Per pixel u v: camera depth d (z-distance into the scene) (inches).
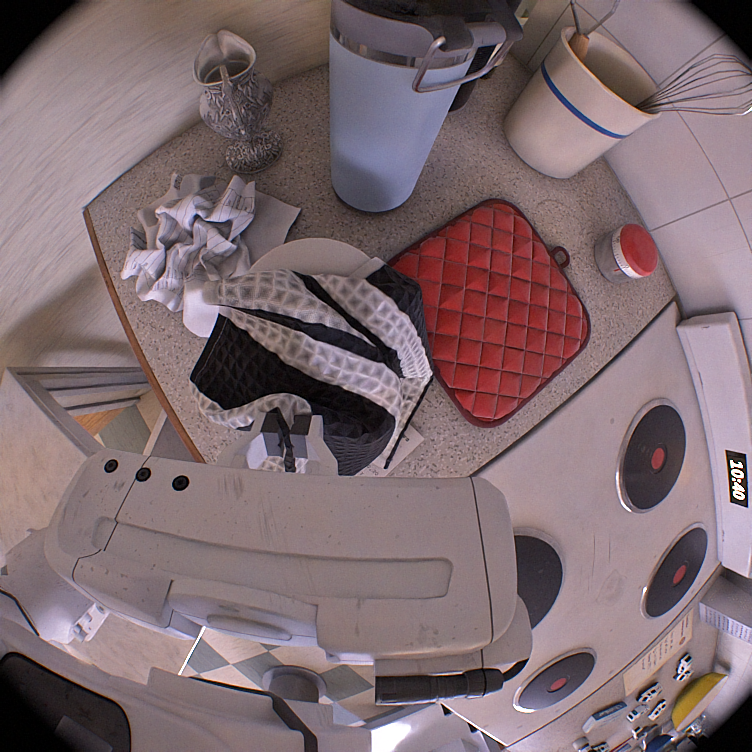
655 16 5.08
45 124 5.62
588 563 14.20
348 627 3.53
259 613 3.28
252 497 5.01
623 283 14.03
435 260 12.42
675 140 9.23
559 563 13.60
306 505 5.00
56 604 9.12
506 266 12.76
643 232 11.50
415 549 4.53
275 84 11.86
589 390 13.84
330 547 4.47
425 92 5.54
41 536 11.40
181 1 5.03
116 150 9.65
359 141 7.61
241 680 46.42
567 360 13.25
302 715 2.47
